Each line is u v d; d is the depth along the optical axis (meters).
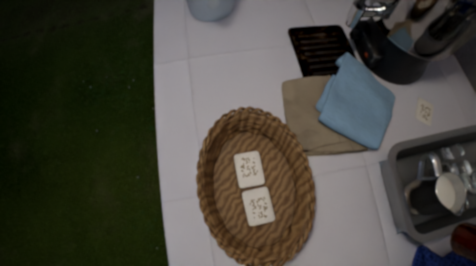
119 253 1.083
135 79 1.420
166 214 0.430
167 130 0.487
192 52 0.552
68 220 1.134
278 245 0.393
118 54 1.491
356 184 0.442
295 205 0.423
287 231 0.408
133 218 1.127
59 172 1.226
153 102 1.364
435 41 0.364
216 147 0.451
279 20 0.583
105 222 1.136
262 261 0.360
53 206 1.159
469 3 0.288
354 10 0.406
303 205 0.400
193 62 0.542
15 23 1.662
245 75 0.528
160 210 1.159
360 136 0.446
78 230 1.118
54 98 1.392
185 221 0.426
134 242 1.103
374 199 0.430
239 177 0.439
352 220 0.419
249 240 0.408
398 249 0.394
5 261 1.048
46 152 1.257
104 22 1.601
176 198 0.440
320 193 0.439
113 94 1.389
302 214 0.396
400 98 0.505
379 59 0.483
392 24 0.402
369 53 0.489
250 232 0.413
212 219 0.385
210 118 0.494
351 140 0.465
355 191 0.437
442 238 0.396
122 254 1.069
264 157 0.460
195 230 0.420
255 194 0.427
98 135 1.300
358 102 0.477
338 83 0.485
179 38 0.568
